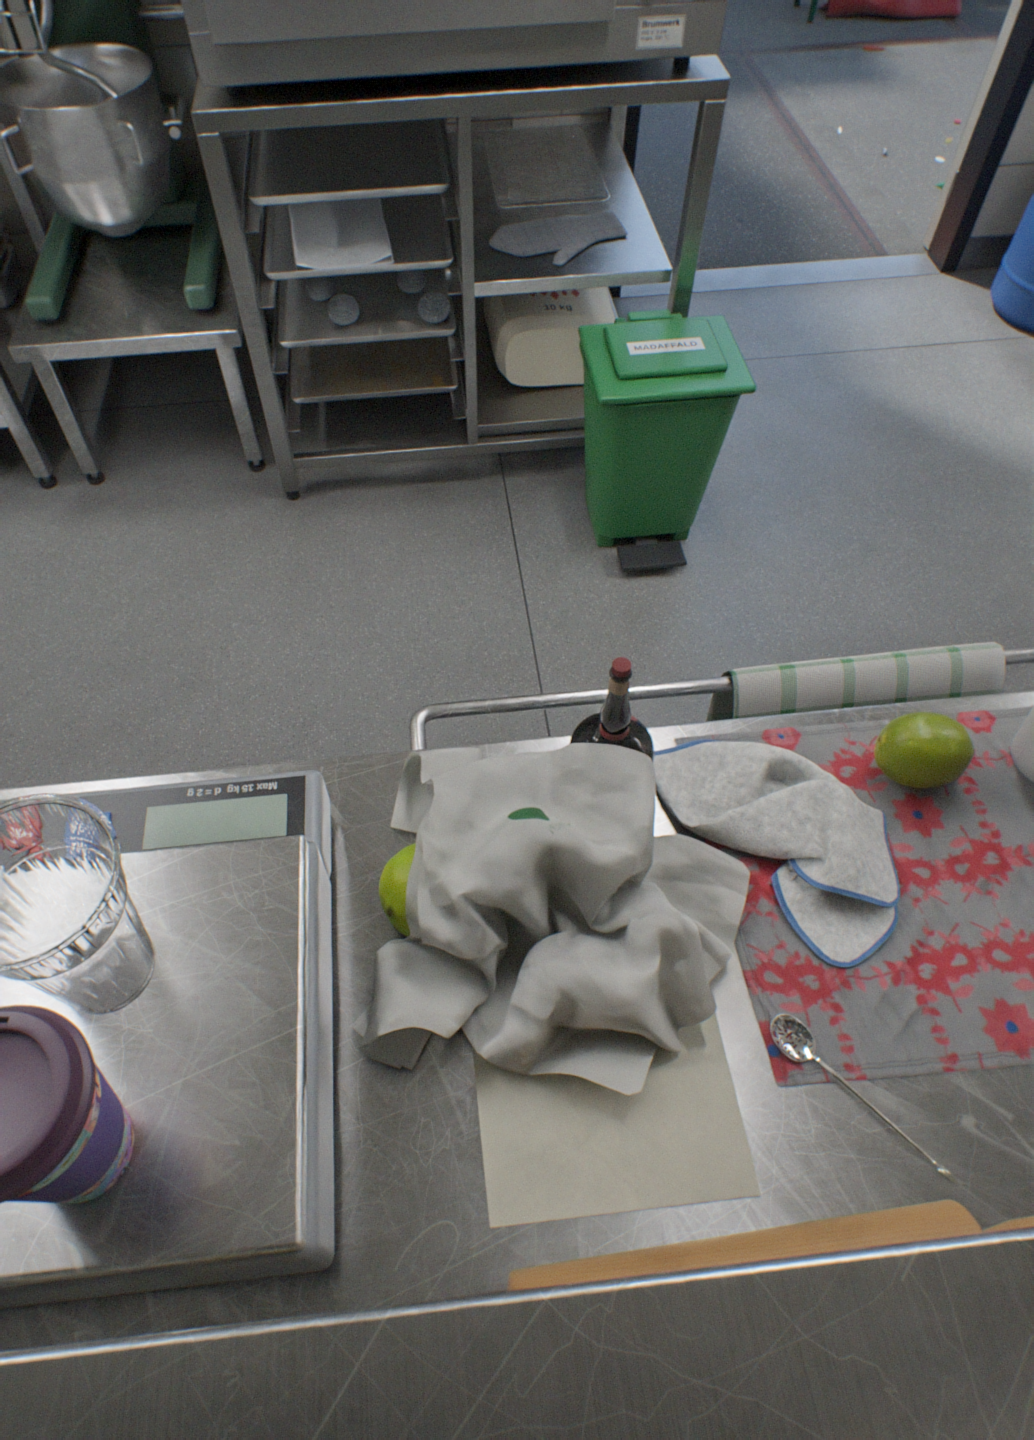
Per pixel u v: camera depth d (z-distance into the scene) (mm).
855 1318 140
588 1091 599
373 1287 537
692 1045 615
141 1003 531
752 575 2110
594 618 2042
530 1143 581
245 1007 529
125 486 2327
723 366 1797
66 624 2057
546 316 2176
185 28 2151
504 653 1987
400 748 1847
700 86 1635
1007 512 2217
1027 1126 583
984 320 2690
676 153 3344
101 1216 467
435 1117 592
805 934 655
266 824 647
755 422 2434
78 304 2086
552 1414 134
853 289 2798
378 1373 137
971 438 2380
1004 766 738
